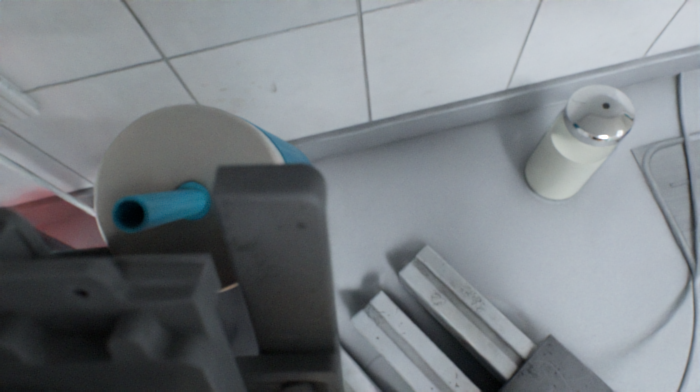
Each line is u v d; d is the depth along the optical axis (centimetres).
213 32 32.6
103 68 33.5
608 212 47.3
